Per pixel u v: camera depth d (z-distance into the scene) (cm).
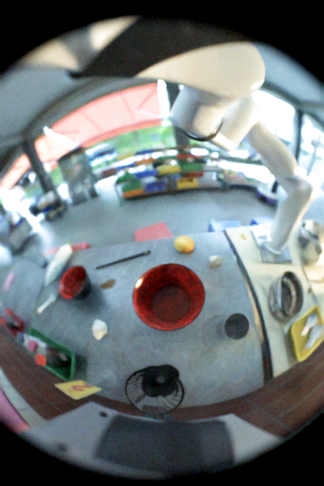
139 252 49.0
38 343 20.6
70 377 15.7
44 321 32.0
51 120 125.5
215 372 17.4
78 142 295.9
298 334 13.6
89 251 55.4
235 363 17.4
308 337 10.6
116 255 50.2
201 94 5.3
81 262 51.5
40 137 164.2
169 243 49.3
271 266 32.3
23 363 13.3
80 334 29.2
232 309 27.9
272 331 19.0
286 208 23.1
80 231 212.1
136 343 26.8
